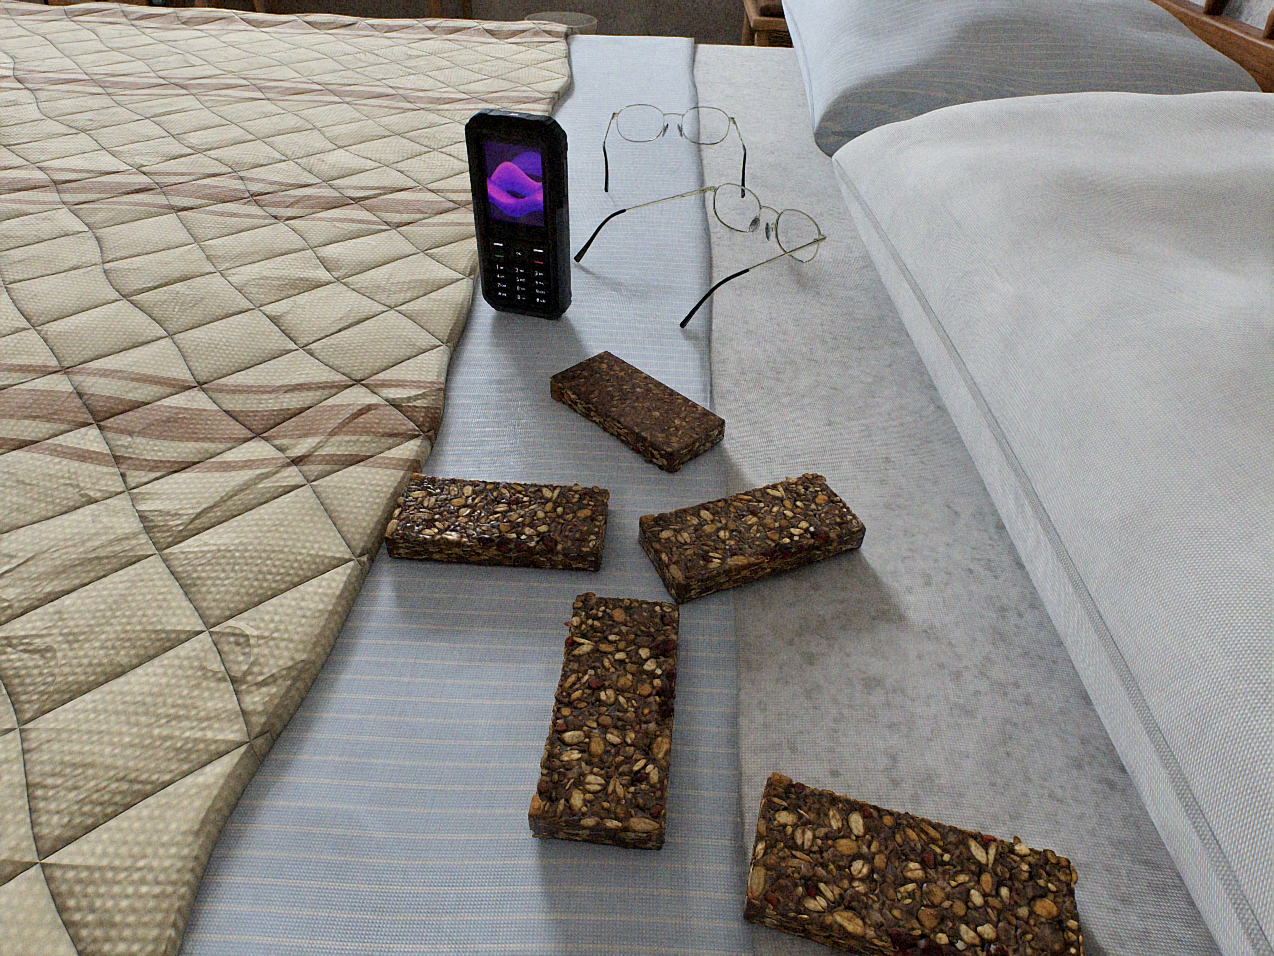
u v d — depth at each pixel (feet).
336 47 3.547
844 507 1.268
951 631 1.148
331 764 0.964
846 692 1.065
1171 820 0.753
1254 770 0.663
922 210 1.483
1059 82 2.141
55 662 1.045
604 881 0.866
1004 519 1.150
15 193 2.211
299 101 2.929
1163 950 0.834
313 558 1.186
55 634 1.079
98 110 2.781
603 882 0.865
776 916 0.813
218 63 3.290
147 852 0.854
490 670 1.072
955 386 1.303
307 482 1.316
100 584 1.148
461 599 1.166
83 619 1.099
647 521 1.230
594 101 3.091
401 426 1.438
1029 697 1.066
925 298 1.434
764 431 1.503
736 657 1.097
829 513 1.253
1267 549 0.742
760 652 1.111
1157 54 2.163
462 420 1.499
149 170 2.370
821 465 1.429
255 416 1.462
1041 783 0.973
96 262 1.911
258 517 1.252
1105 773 0.985
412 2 8.924
